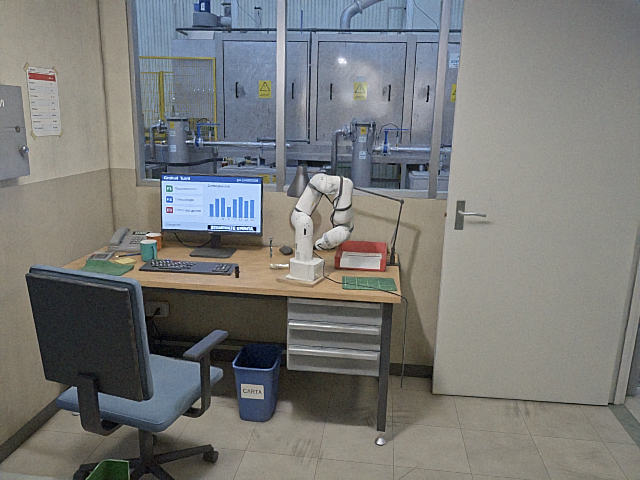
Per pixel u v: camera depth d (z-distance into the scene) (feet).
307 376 9.802
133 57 9.201
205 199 8.787
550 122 8.028
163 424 5.735
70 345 5.561
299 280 7.549
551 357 8.908
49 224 7.997
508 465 7.438
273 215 9.496
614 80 7.809
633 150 8.014
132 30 9.111
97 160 9.243
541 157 8.160
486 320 8.858
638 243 8.474
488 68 7.927
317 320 7.492
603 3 7.583
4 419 7.238
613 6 7.580
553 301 8.677
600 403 9.022
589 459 7.614
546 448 7.843
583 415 8.742
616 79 7.803
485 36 7.827
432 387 9.270
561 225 8.376
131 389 5.453
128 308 5.136
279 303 9.881
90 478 1.744
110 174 9.710
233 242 9.713
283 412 8.608
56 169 8.097
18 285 7.377
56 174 8.103
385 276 8.012
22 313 7.492
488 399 9.163
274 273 8.022
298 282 7.484
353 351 7.526
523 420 8.554
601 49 7.726
